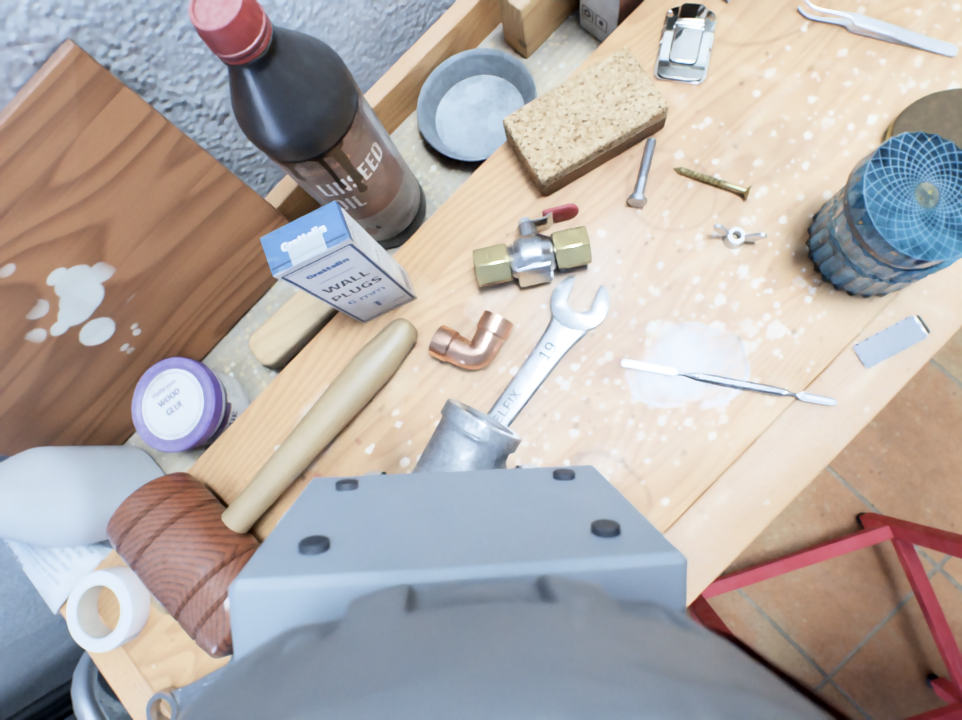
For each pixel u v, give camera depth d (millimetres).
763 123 405
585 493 134
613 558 98
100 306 406
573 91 401
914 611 1087
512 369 411
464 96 494
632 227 410
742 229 389
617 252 409
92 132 331
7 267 348
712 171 406
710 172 406
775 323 385
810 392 375
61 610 446
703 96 415
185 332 471
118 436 495
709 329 391
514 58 467
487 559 99
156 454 501
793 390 377
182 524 371
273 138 311
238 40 259
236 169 464
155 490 380
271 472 390
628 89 395
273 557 101
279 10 386
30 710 848
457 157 464
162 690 414
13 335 378
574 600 53
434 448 225
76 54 302
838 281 371
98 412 465
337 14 425
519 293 418
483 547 104
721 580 1032
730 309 391
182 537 366
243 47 263
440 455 222
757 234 378
